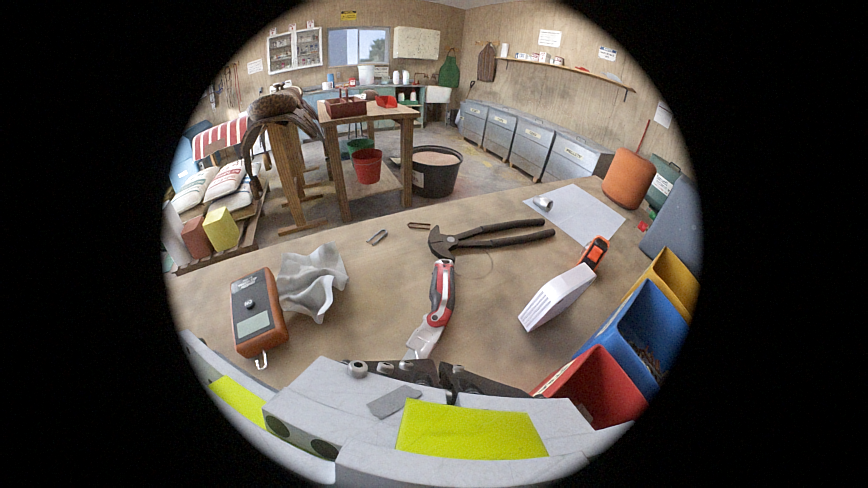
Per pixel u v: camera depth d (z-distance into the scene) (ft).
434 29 10.950
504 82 10.778
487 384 0.262
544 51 7.705
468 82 13.424
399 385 0.189
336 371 0.183
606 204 1.833
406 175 5.915
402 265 1.079
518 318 0.895
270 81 8.864
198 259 3.875
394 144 11.053
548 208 1.551
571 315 0.908
